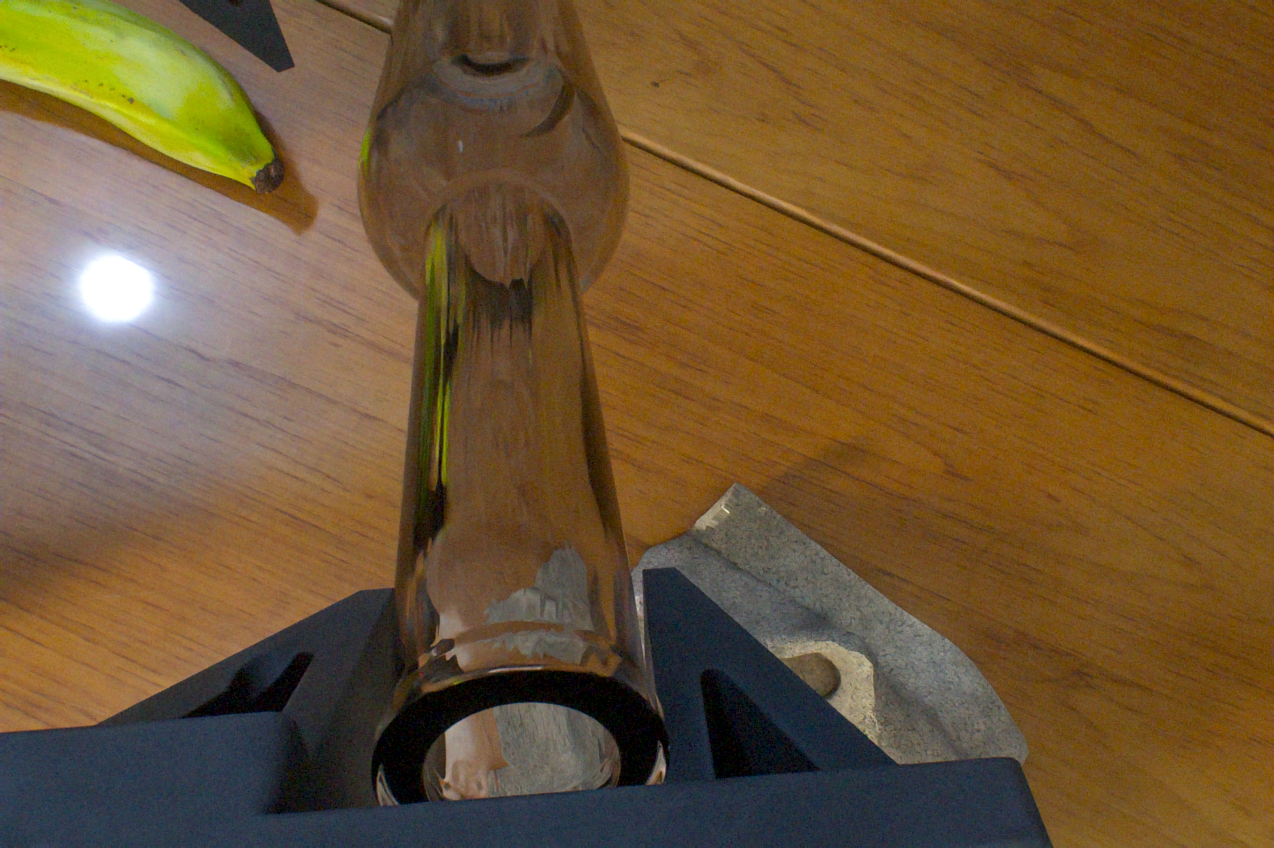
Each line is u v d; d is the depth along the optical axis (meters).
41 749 0.084
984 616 0.475
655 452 0.472
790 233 0.500
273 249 0.468
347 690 0.105
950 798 0.079
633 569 0.442
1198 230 0.527
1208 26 0.552
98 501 0.439
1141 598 0.486
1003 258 0.511
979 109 0.526
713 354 0.484
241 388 0.455
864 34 0.526
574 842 0.077
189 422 0.449
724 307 0.489
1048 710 0.470
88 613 0.430
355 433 0.457
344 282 0.469
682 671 0.120
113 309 0.455
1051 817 0.461
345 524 0.449
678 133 0.503
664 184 0.497
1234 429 0.508
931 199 0.513
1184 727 0.477
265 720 0.086
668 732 0.114
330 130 0.482
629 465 0.469
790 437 0.481
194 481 0.445
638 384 0.477
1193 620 0.487
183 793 0.081
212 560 0.440
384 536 0.450
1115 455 0.498
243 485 0.447
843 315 0.495
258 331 0.461
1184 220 0.527
